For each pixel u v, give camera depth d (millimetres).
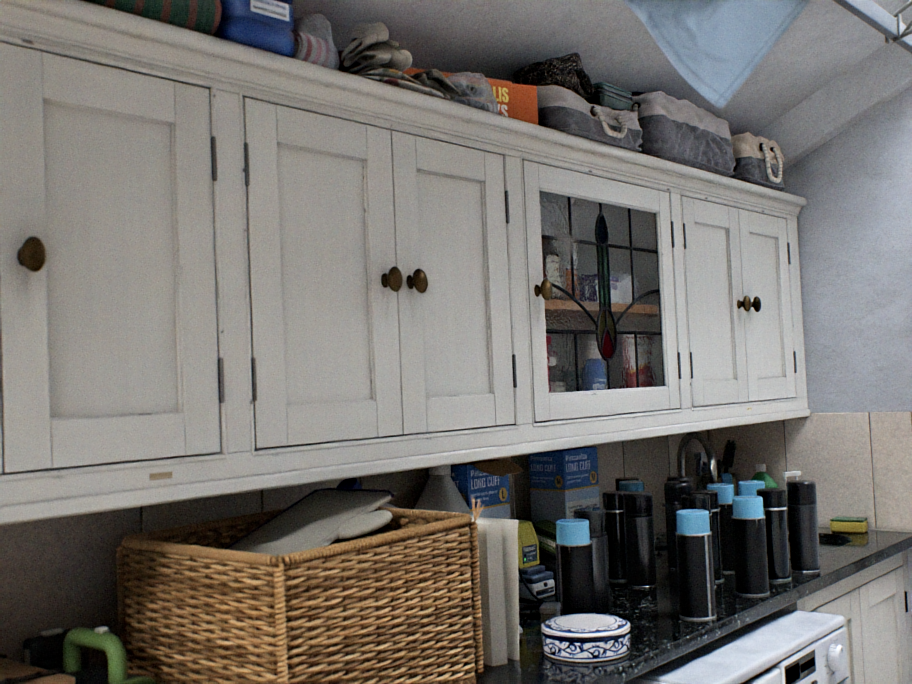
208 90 1455
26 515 1211
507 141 1968
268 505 1893
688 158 2469
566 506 2353
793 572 2331
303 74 1555
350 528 1591
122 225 1350
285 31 1536
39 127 1260
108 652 1348
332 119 1634
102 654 1627
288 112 1565
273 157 1537
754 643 1948
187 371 1400
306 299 1583
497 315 1923
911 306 2826
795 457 3027
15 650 1523
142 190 1376
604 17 2196
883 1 2602
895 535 2774
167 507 1733
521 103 2047
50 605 1567
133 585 1473
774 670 1879
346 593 1363
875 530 2871
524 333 1984
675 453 3048
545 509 2390
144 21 1346
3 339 1210
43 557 1564
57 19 1270
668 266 2428
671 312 2426
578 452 2400
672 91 2626
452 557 1549
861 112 2877
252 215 1501
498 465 2118
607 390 2201
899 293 2847
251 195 1502
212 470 1421
